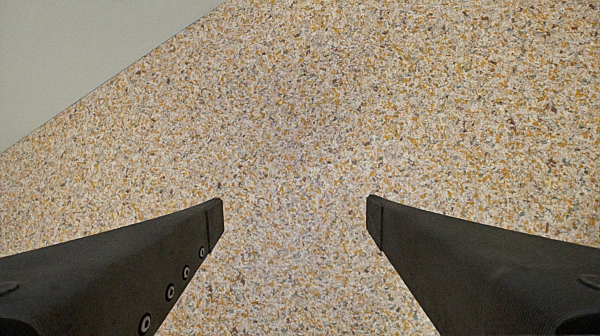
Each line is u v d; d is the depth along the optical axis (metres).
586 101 0.319
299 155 0.375
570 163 0.314
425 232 0.070
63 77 0.404
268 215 0.371
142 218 0.406
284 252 0.361
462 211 0.328
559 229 0.307
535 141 0.323
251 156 0.387
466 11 0.359
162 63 0.437
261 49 0.407
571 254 0.050
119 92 0.445
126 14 0.367
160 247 0.069
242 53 0.412
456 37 0.357
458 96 0.347
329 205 0.358
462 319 0.054
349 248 0.346
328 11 0.395
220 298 0.368
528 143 0.325
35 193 0.449
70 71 0.401
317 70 0.386
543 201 0.314
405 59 0.365
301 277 0.353
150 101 0.431
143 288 0.061
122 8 0.357
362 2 0.388
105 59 0.413
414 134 0.350
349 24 0.387
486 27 0.351
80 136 0.447
